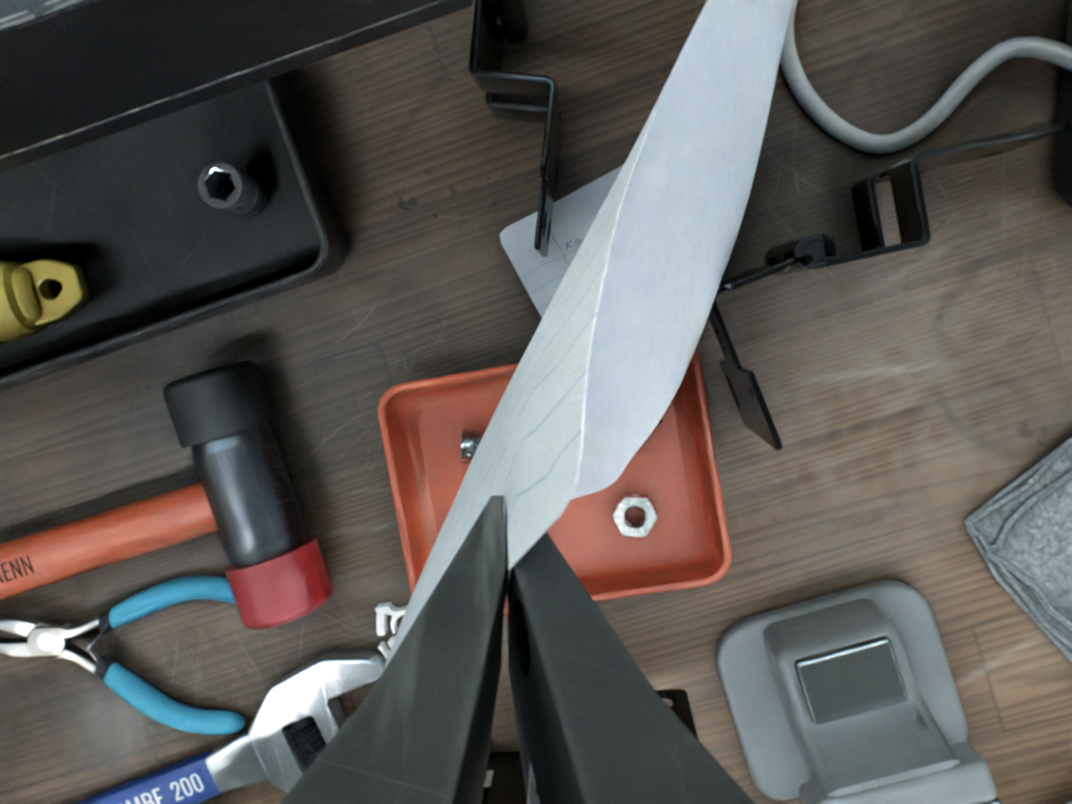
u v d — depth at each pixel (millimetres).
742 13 230
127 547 373
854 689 336
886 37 360
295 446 391
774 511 380
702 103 238
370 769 77
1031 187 362
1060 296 365
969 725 382
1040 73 358
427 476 384
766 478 379
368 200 379
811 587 381
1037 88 358
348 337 385
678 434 375
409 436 381
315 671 384
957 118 361
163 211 381
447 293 381
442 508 385
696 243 290
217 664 402
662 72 367
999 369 369
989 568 376
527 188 375
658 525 379
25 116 239
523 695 103
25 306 362
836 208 367
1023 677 379
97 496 399
